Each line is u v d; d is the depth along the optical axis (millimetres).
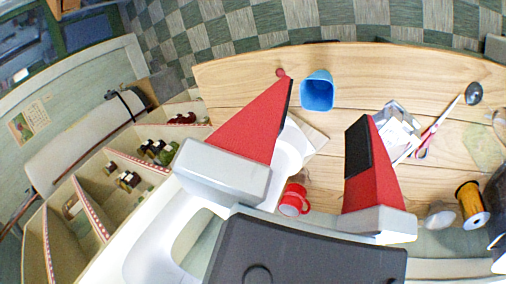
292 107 441
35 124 856
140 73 1816
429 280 283
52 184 743
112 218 840
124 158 752
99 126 1109
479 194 215
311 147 470
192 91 1599
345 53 302
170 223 235
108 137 1173
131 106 1344
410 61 238
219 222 753
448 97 222
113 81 1548
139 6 1348
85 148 1003
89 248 662
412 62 237
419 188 374
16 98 638
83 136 999
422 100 264
